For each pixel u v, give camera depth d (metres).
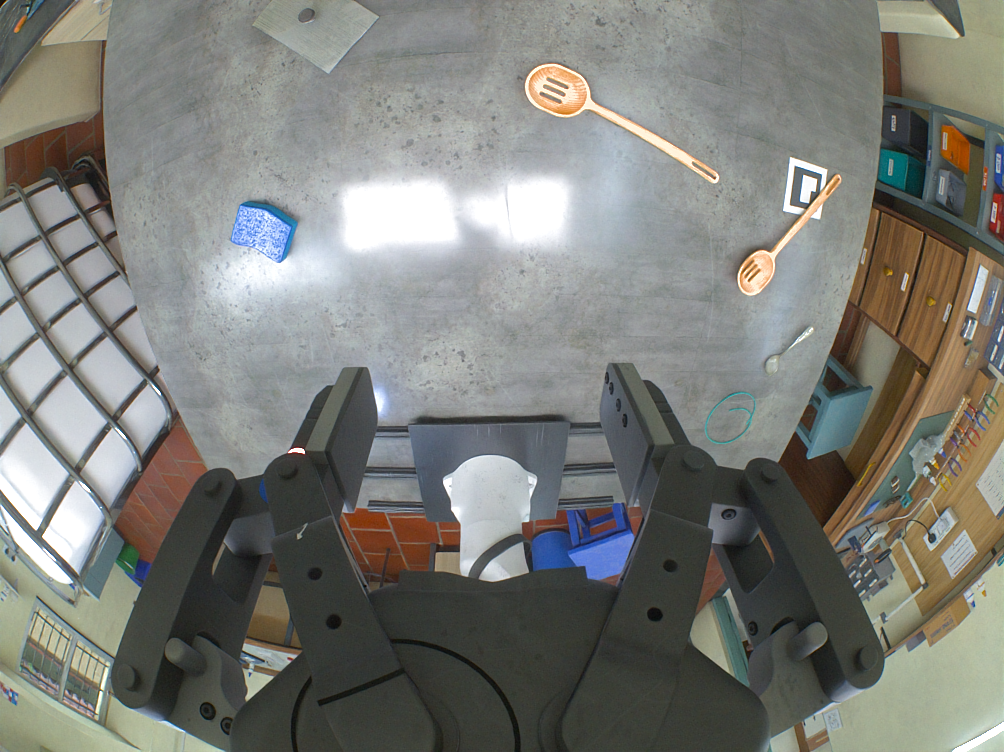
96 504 0.610
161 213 0.476
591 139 0.486
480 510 0.687
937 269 0.667
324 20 0.348
